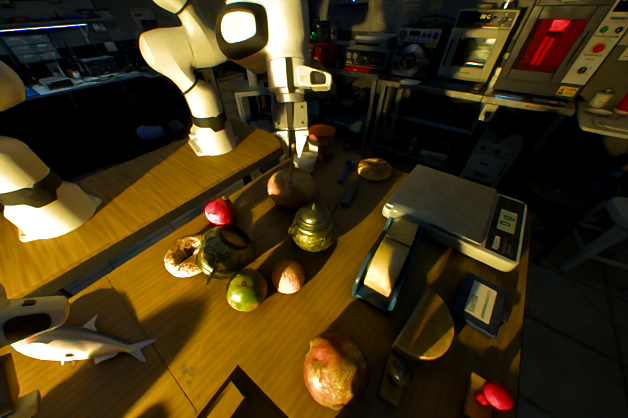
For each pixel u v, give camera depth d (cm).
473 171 196.6
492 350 38.6
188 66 68.3
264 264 52.0
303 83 42.2
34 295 49.9
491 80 182.4
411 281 48.2
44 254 54.6
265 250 54.9
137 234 62.2
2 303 23.5
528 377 107.0
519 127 200.6
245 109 307.4
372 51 194.8
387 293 39.3
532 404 100.0
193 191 71.3
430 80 184.5
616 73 154.6
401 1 202.9
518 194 165.0
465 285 45.4
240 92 215.8
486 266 50.4
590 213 141.8
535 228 173.7
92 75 207.1
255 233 59.0
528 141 195.4
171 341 40.7
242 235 49.8
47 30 188.1
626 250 157.4
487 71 164.5
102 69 210.6
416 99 238.9
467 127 224.6
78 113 222.0
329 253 53.9
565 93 142.1
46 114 206.0
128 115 253.9
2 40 172.4
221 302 45.8
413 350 36.5
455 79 186.8
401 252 38.9
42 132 208.6
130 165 83.5
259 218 62.9
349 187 72.2
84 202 63.0
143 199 69.0
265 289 43.7
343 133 300.5
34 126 203.4
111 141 251.5
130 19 224.0
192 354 39.2
